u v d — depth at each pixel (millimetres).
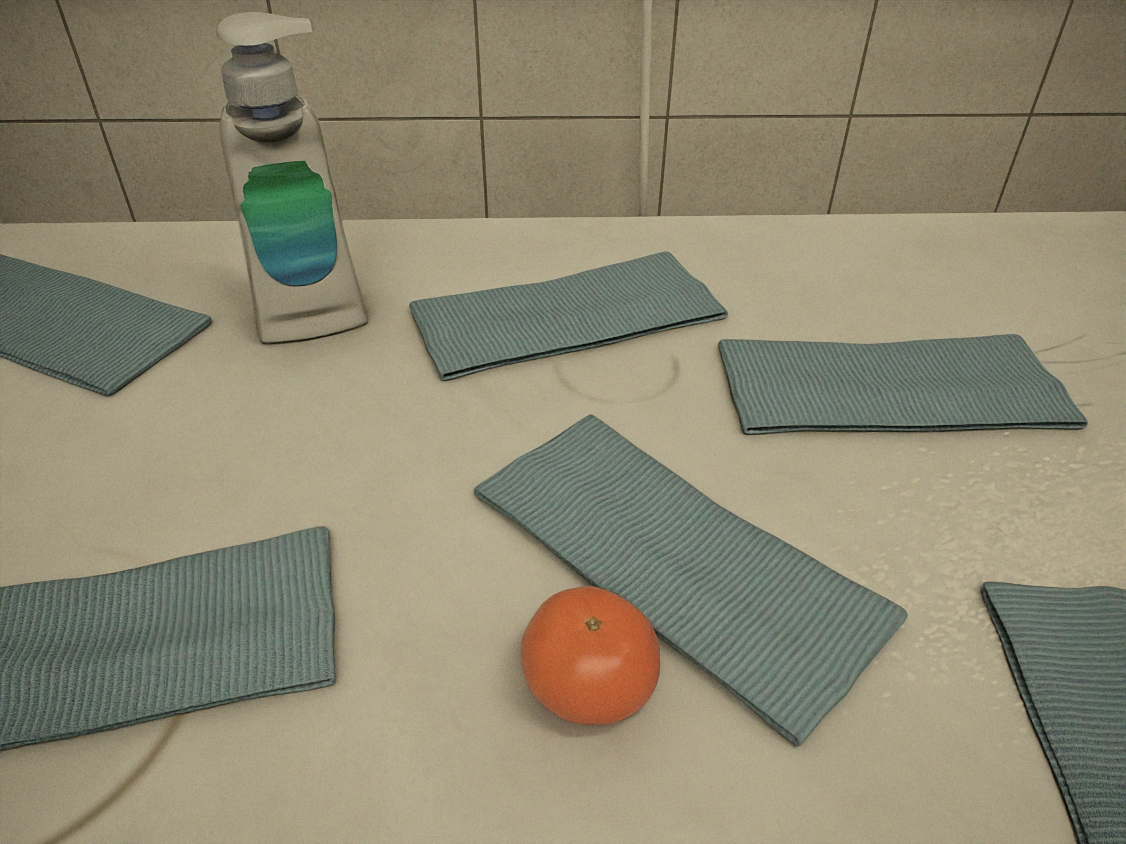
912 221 636
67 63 638
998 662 342
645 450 438
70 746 311
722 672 329
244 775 304
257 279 481
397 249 596
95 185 700
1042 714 319
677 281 554
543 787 301
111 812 293
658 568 366
